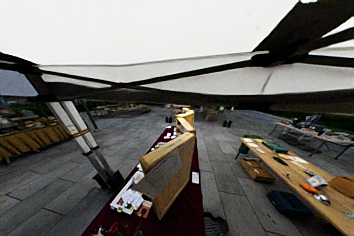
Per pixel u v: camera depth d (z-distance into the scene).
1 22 0.254
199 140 2.485
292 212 0.896
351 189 0.681
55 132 2.028
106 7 0.196
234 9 0.190
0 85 0.448
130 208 0.586
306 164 1.021
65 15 0.215
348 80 0.303
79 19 0.223
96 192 1.130
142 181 0.275
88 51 0.343
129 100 0.512
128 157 1.767
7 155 1.496
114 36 0.270
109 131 2.979
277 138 2.686
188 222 0.539
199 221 0.544
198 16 0.209
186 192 0.705
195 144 1.399
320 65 0.299
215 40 0.273
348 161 1.762
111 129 3.150
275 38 0.256
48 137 1.933
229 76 0.361
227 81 0.371
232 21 0.218
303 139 2.652
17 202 1.013
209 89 0.400
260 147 1.346
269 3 0.179
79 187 1.187
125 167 1.524
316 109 0.189
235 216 0.927
